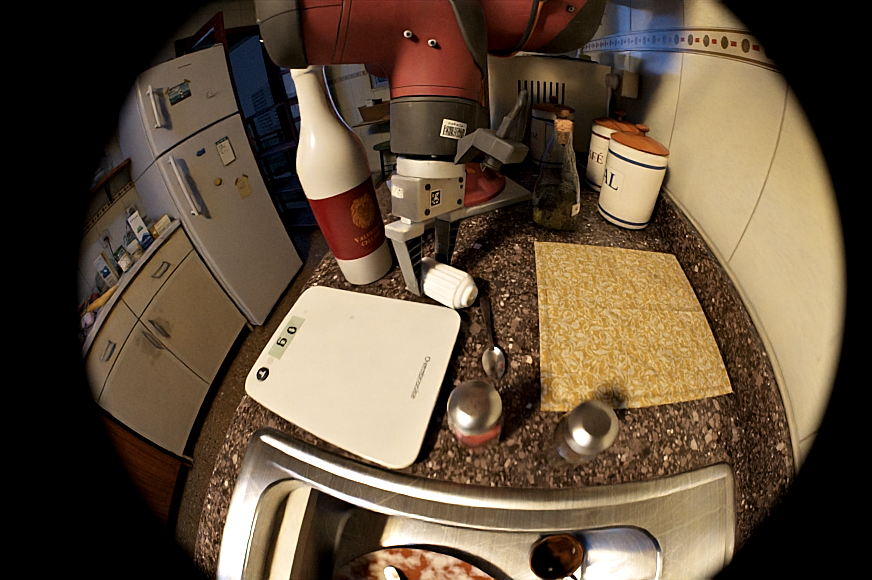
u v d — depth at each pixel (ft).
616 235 1.281
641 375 0.742
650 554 0.360
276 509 0.552
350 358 0.828
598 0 0.508
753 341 0.553
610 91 1.483
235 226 3.850
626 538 0.472
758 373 0.497
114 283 1.712
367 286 1.148
